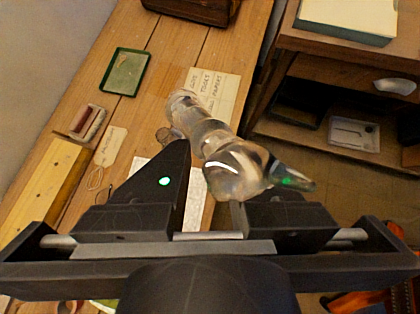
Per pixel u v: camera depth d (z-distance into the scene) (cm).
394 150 94.4
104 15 52.6
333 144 95.8
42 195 36.0
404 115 95.1
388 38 32.6
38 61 39.7
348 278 5.1
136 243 5.4
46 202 35.6
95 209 5.8
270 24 93.7
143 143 42.1
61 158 38.0
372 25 33.3
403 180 109.1
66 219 38.2
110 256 5.1
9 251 5.1
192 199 37.8
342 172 112.0
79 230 5.1
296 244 5.9
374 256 5.0
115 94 46.1
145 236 5.2
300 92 102.2
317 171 112.9
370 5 34.6
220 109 43.5
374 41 33.9
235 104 43.8
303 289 5.8
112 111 44.8
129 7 54.3
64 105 45.9
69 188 38.6
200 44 49.3
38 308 34.0
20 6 34.3
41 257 5.9
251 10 51.7
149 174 8.6
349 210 105.9
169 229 5.5
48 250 6.2
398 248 5.2
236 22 50.8
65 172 37.1
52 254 6.4
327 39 35.7
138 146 42.0
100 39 51.4
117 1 55.6
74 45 46.5
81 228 5.2
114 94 46.2
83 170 40.9
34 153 42.7
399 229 91.1
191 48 49.0
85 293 5.4
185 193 9.6
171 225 5.9
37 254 5.8
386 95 46.2
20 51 36.2
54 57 42.6
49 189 36.3
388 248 5.5
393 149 94.6
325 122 100.4
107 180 40.1
